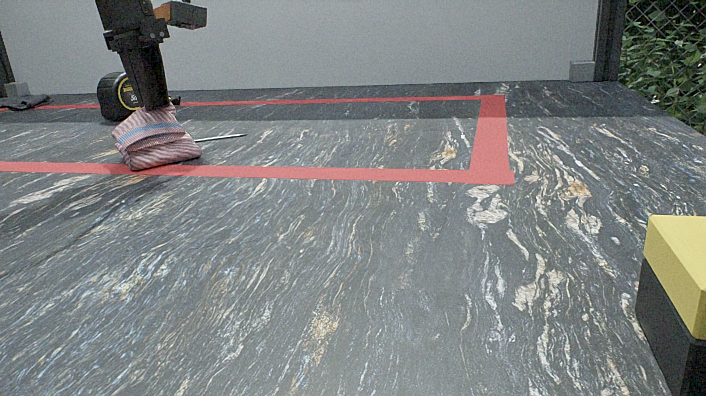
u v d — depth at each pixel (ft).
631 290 0.888
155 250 1.175
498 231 1.152
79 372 0.774
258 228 1.259
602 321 0.809
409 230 1.189
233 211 1.382
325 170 1.686
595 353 0.738
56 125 2.840
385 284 0.962
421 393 0.684
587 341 0.765
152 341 0.837
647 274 0.763
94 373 0.769
